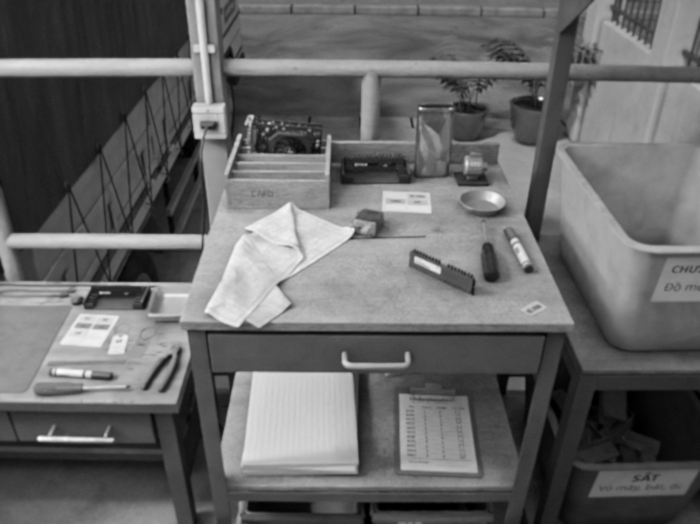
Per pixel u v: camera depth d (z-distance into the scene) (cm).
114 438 139.3
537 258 119.4
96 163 256.9
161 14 340.4
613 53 529.3
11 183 187.8
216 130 147.0
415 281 112.8
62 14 216.2
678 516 156.3
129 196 289.7
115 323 158.8
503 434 137.1
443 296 109.2
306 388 143.8
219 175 156.6
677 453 157.8
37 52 202.5
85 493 171.2
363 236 125.3
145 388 139.4
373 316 104.4
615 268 118.6
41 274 212.1
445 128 141.1
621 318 121.4
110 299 166.4
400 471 128.5
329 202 136.0
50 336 154.0
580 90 588.0
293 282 112.2
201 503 169.3
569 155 146.7
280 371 108.6
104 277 266.9
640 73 146.6
